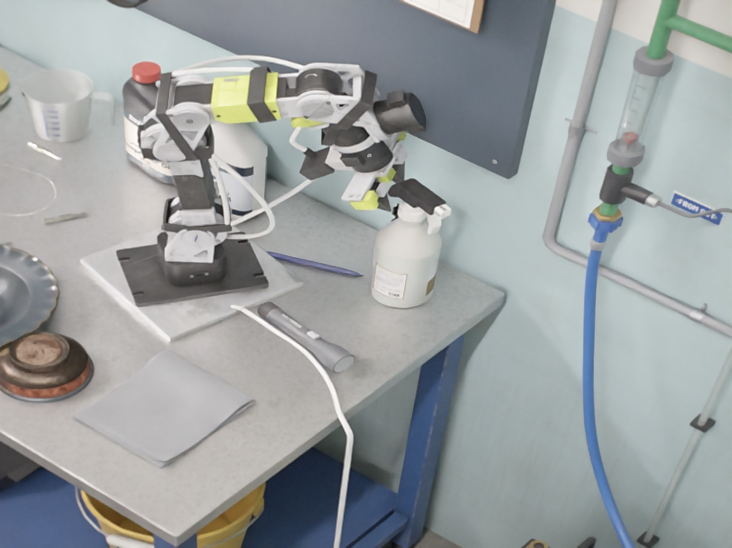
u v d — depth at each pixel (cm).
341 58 234.1
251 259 250.3
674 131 208.7
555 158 225.4
